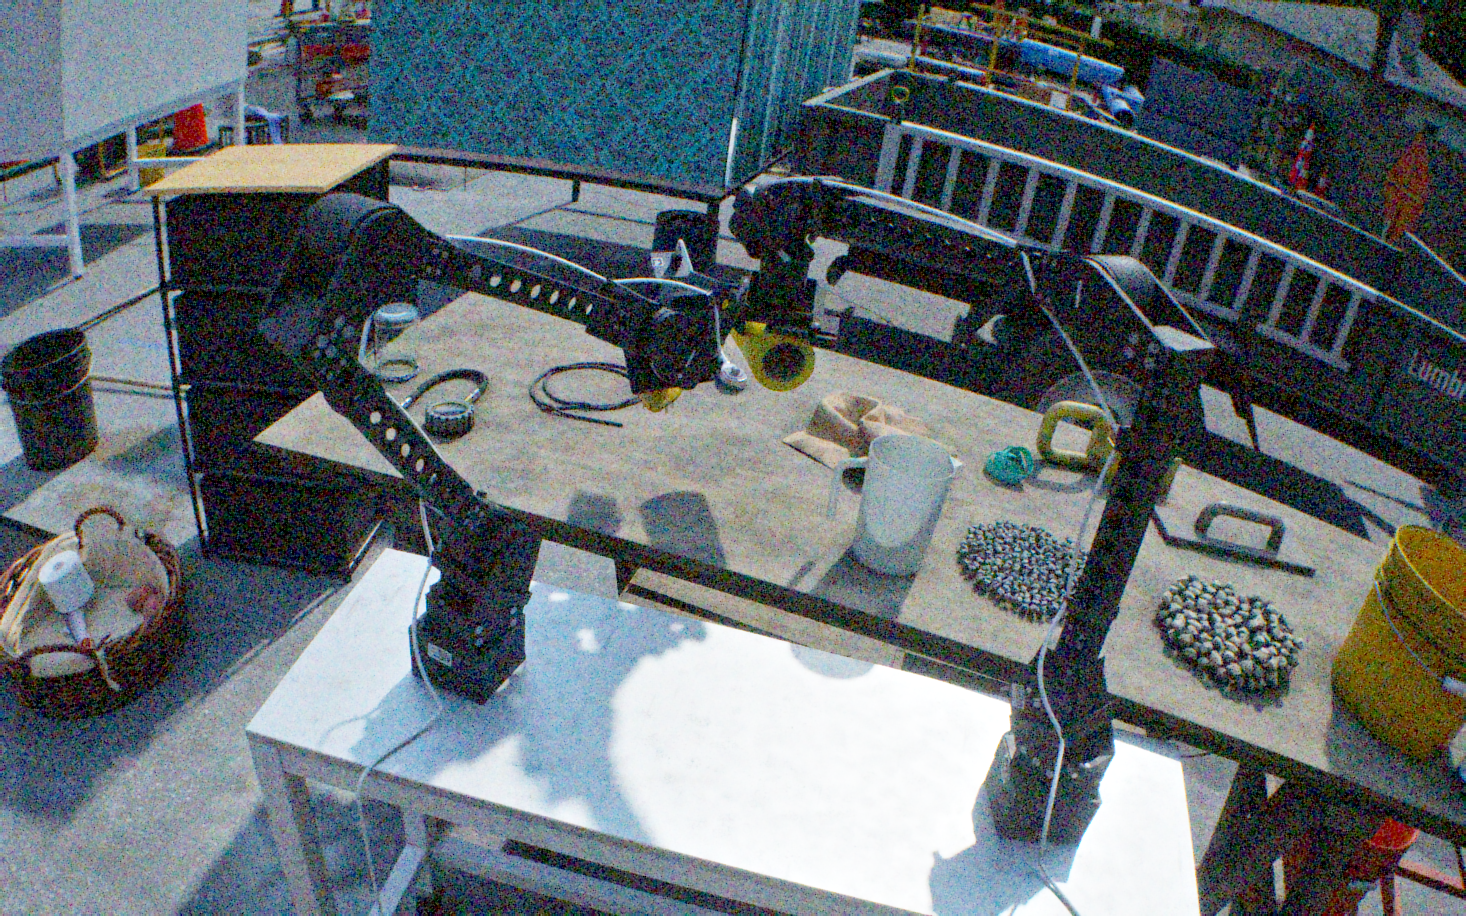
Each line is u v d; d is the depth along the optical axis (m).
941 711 1.171
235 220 1.804
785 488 1.408
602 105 2.808
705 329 1.077
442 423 1.397
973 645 1.204
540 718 1.089
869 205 0.952
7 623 2.016
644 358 1.184
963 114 3.759
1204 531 1.473
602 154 2.927
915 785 1.081
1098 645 0.940
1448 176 6.320
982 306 2.824
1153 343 0.720
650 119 2.793
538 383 1.563
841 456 1.485
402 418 0.835
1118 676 1.199
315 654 1.120
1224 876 1.382
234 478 2.456
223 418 2.147
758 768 1.074
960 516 1.416
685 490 1.373
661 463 1.419
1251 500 1.625
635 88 2.727
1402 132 7.399
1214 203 3.594
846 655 1.926
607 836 0.991
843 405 1.555
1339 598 1.434
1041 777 1.007
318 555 2.387
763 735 1.109
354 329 0.714
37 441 2.593
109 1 3.123
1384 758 1.158
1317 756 1.141
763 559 1.277
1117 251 2.644
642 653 1.182
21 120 3.277
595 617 1.219
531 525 1.341
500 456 1.389
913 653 1.874
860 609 1.227
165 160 4.718
